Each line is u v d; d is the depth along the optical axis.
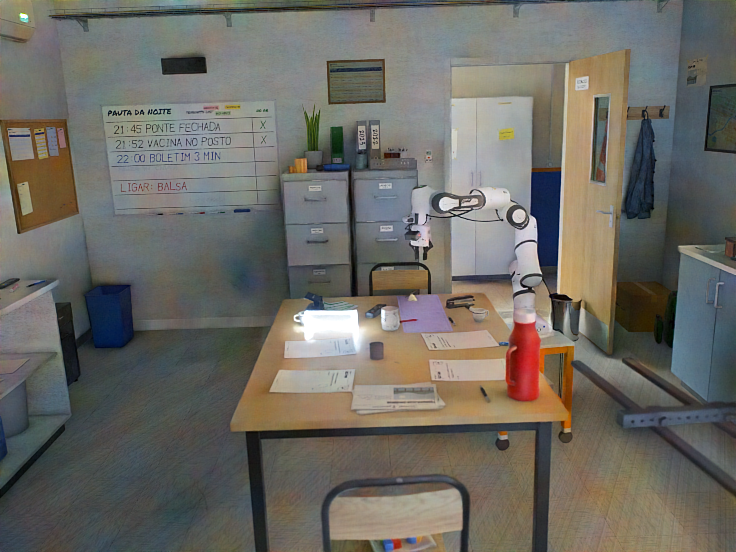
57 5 4.992
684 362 3.940
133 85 5.134
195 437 3.669
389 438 3.585
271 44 5.068
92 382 4.505
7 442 3.451
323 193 4.665
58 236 4.939
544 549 2.298
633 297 5.086
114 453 3.520
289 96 5.161
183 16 5.016
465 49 5.086
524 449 3.420
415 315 3.204
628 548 2.624
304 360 2.659
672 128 5.238
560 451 3.388
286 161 5.280
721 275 3.497
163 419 3.906
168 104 5.154
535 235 3.319
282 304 3.475
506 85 6.594
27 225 4.463
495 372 2.465
